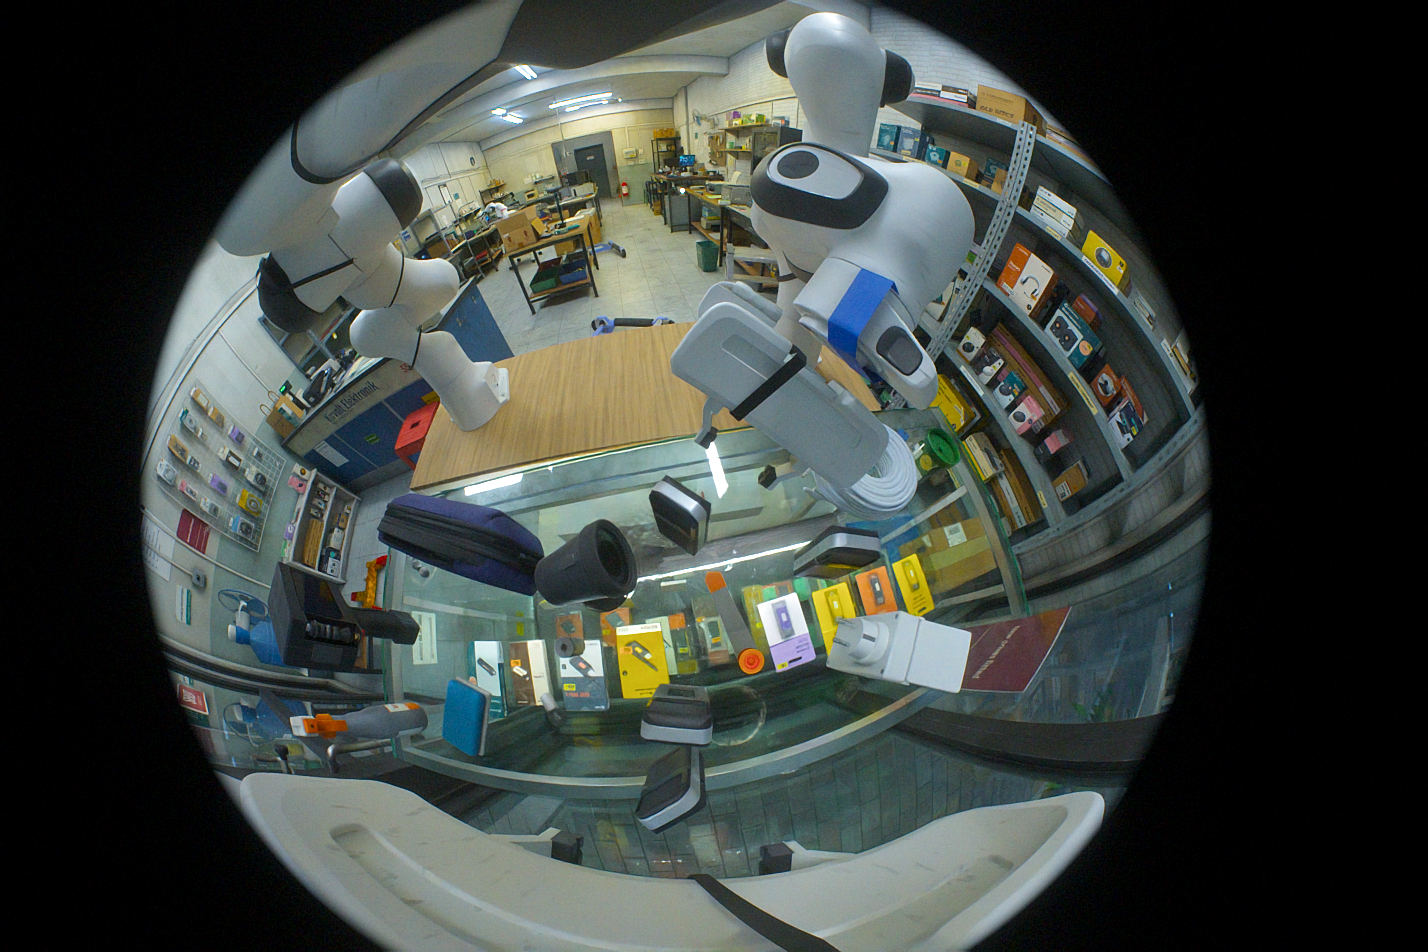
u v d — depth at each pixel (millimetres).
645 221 3997
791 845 58
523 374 674
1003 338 604
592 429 568
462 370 495
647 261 2863
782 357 193
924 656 176
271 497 752
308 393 790
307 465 1129
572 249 3326
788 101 853
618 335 712
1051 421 494
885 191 92
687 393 596
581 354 686
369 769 192
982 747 196
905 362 130
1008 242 387
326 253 70
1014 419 585
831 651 298
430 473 558
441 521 254
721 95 1411
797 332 512
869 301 129
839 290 143
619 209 4935
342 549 1341
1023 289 345
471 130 1542
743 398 218
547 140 2981
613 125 3014
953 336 820
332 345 1246
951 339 806
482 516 264
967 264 512
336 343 1290
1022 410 539
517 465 552
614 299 2418
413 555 243
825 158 94
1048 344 329
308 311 92
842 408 200
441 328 926
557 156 4510
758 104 1135
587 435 563
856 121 90
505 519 285
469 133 1629
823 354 646
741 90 1108
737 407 223
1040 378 488
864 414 192
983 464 785
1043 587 568
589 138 4163
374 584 1275
